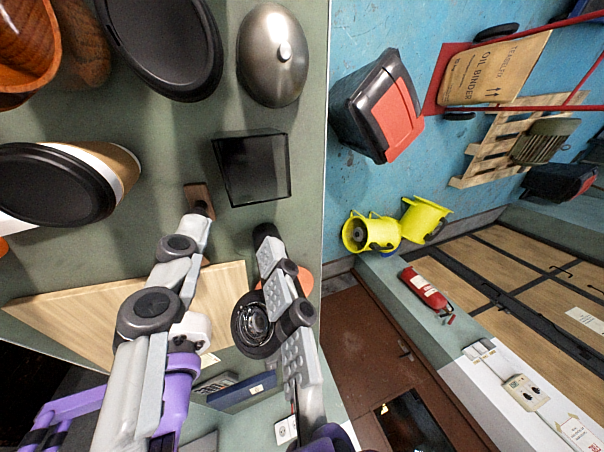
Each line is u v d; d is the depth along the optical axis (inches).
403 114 29.87
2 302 9.82
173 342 12.71
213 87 4.87
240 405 38.97
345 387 54.24
